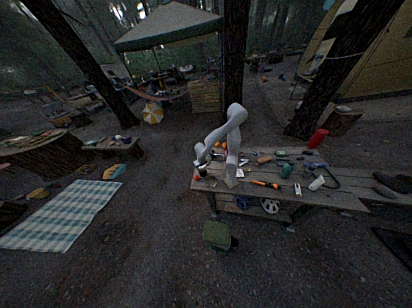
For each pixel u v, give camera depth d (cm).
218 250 117.0
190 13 287.7
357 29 150.1
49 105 646.7
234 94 281.0
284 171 99.4
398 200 113.7
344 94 303.5
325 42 436.3
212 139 67.0
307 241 131.8
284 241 133.6
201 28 271.7
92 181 250.2
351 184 126.1
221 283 119.2
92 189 234.2
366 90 296.0
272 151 131.0
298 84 461.8
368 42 153.9
